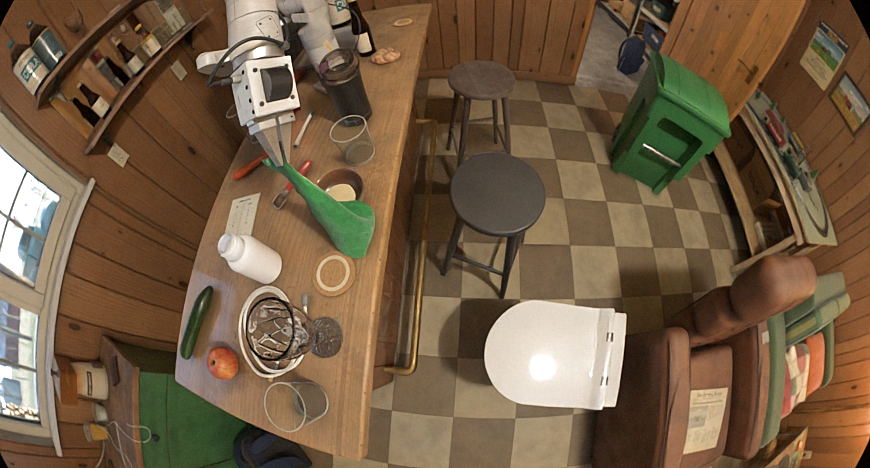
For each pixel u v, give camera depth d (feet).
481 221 2.560
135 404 1.394
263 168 2.043
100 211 1.857
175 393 2.096
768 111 2.180
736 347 2.059
